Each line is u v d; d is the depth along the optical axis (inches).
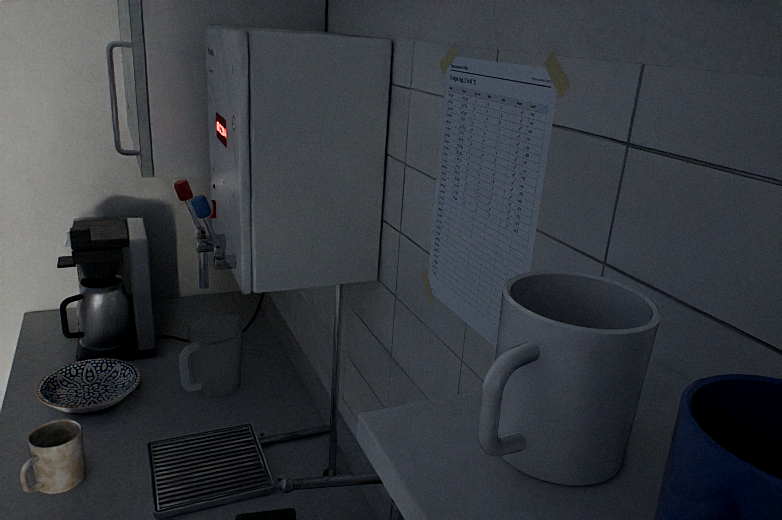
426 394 34.19
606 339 11.98
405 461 13.74
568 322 15.19
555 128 22.50
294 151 34.01
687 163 17.49
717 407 10.73
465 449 14.27
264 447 47.97
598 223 20.89
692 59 17.31
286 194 34.66
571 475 13.16
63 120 61.94
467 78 27.63
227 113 35.17
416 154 32.89
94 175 64.72
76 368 55.19
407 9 32.91
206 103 43.01
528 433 13.20
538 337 12.45
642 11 18.76
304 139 34.00
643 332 12.19
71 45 60.08
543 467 13.24
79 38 60.14
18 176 62.07
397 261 36.29
